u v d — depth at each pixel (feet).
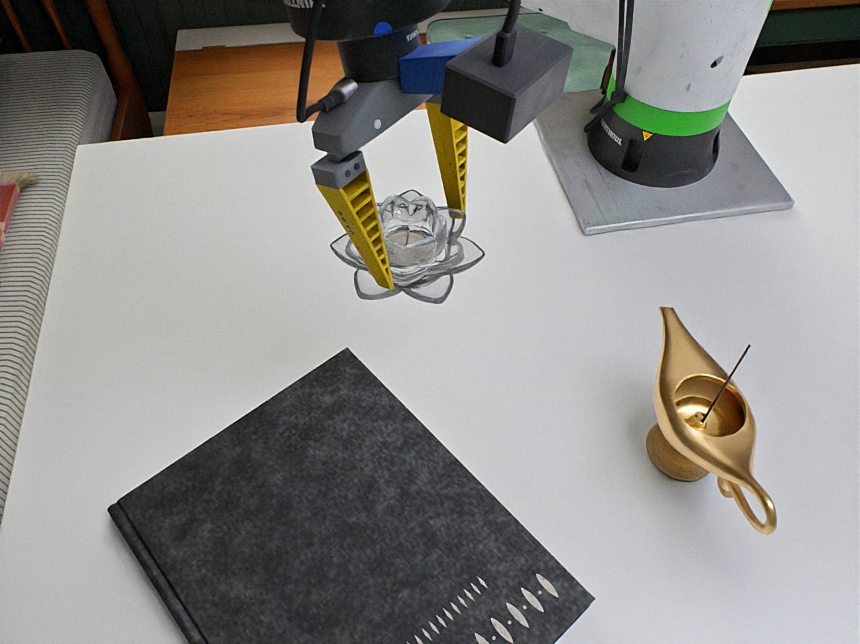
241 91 5.517
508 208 2.591
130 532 1.769
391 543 1.754
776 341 2.219
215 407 2.051
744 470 1.637
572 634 1.670
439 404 2.064
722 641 1.664
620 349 2.194
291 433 1.944
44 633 1.661
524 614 1.651
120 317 2.256
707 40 2.178
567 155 2.727
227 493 1.832
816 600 1.724
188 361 2.151
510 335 2.225
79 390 2.083
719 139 2.658
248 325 2.240
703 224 2.547
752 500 1.886
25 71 5.547
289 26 6.129
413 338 2.214
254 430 1.949
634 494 1.893
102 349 2.176
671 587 1.741
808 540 1.818
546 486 1.905
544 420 2.033
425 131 2.873
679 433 1.735
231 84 5.575
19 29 5.673
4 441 3.637
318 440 1.931
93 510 1.851
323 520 1.789
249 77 5.638
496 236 2.500
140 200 2.600
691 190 2.607
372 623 1.635
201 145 2.804
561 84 1.329
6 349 3.885
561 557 1.785
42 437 1.984
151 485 1.844
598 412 2.052
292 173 2.703
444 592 1.681
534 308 2.295
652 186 2.614
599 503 1.876
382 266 1.610
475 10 6.329
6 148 4.951
